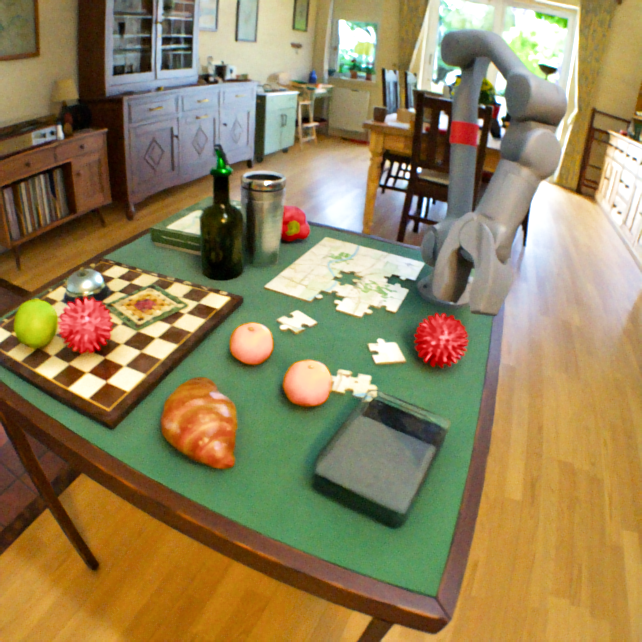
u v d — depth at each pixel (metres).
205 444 0.444
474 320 0.748
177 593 0.936
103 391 0.518
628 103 4.282
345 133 6.182
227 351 0.631
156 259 0.864
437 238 0.730
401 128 2.428
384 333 0.696
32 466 0.707
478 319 0.752
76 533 0.859
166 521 0.427
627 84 4.174
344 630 0.887
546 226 3.583
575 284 2.609
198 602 0.923
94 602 0.867
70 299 0.675
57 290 0.714
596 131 4.669
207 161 3.584
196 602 0.922
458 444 0.505
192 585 0.962
